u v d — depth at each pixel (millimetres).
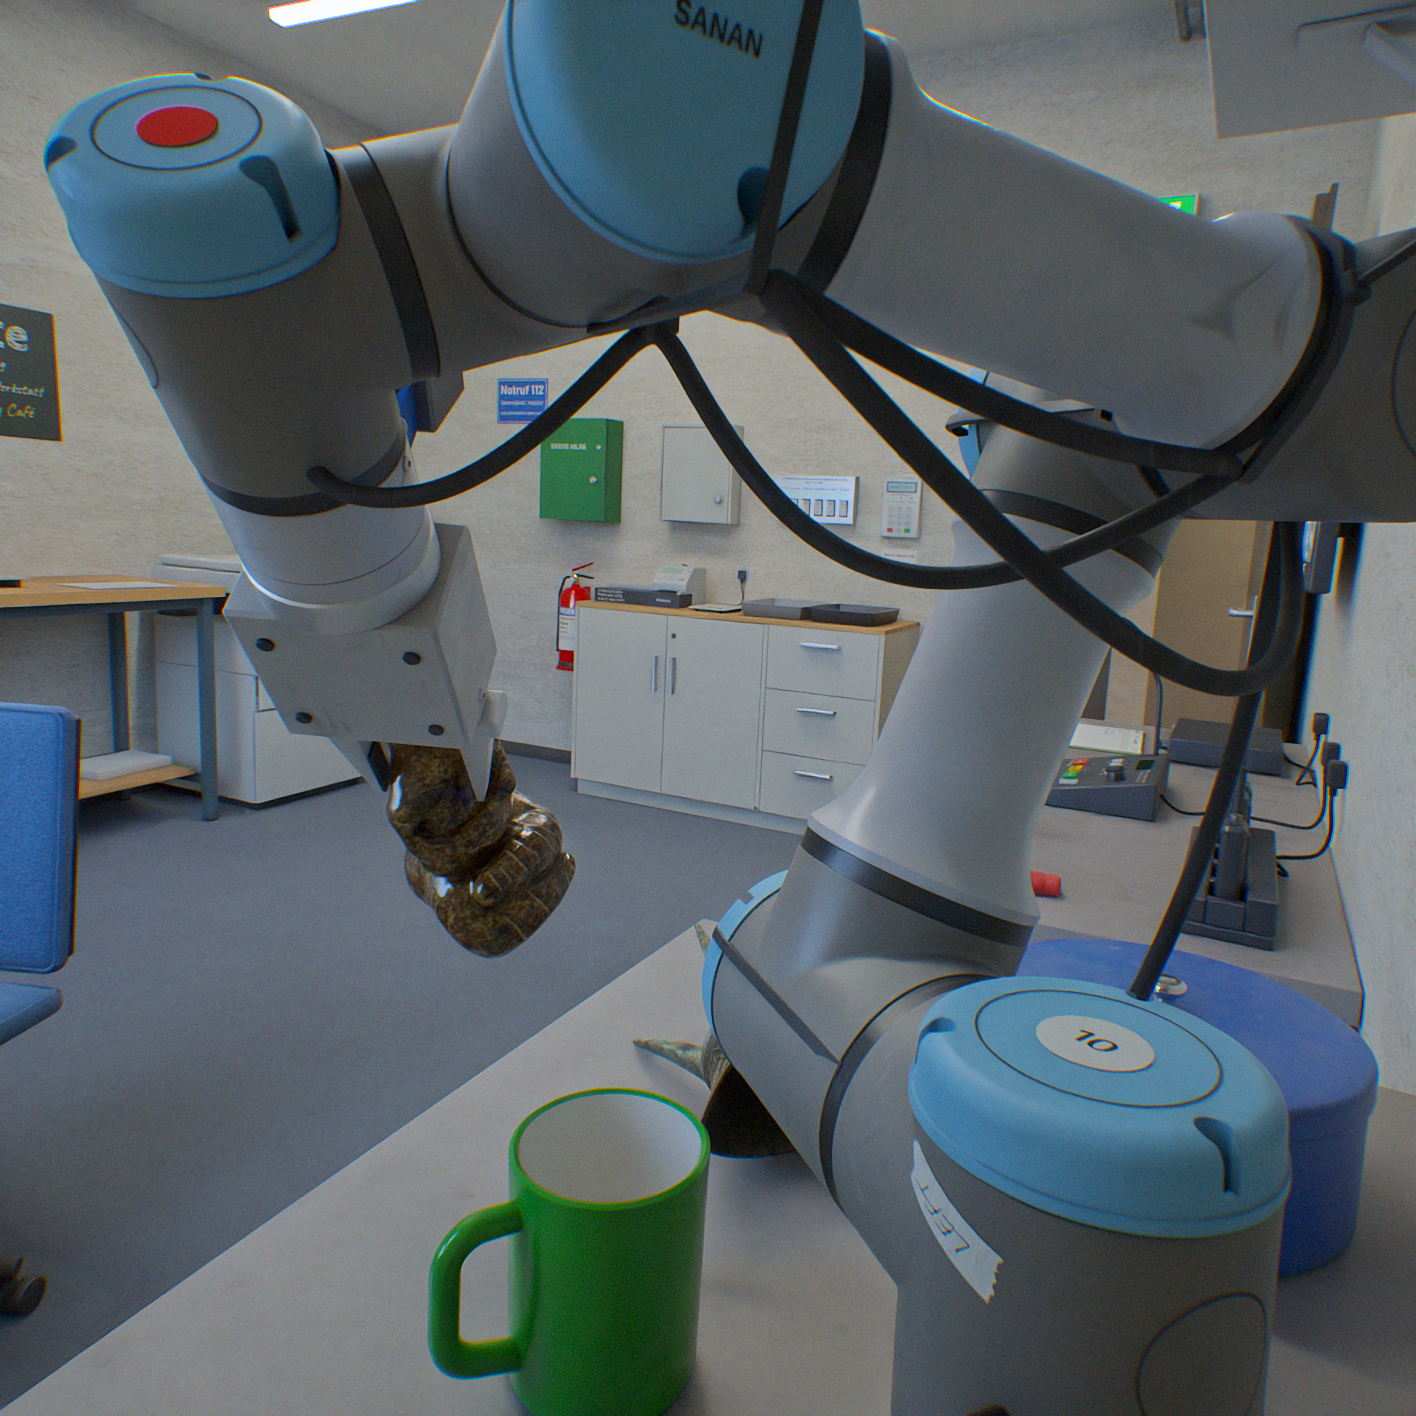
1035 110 3927
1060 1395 243
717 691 4274
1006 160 231
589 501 4812
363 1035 2504
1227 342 259
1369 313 264
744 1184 564
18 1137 2088
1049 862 1586
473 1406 424
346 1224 522
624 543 4931
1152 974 346
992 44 3964
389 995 2708
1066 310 244
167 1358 443
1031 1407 246
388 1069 2361
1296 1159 510
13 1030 1621
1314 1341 483
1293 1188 512
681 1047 663
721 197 185
